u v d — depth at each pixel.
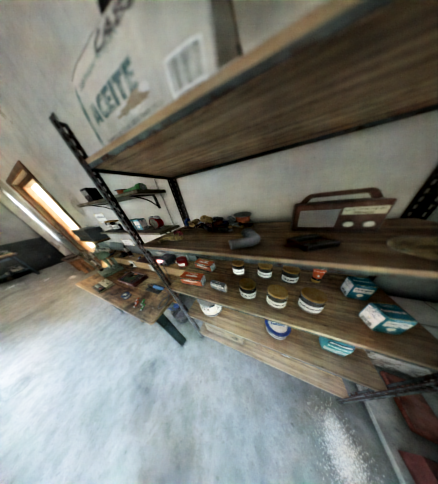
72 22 0.449
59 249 3.446
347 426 0.612
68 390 0.881
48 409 0.806
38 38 0.523
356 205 0.319
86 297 1.859
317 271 0.549
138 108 0.245
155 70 0.200
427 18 0.117
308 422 0.637
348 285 0.476
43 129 0.836
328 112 0.252
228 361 0.915
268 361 0.817
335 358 0.550
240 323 0.757
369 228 0.334
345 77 0.171
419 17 0.115
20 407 0.832
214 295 0.590
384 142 0.342
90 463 0.611
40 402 0.842
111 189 0.934
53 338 1.286
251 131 0.285
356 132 0.350
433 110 0.286
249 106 0.202
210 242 0.439
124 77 0.223
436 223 0.338
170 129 0.233
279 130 0.300
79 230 1.339
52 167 1.071
